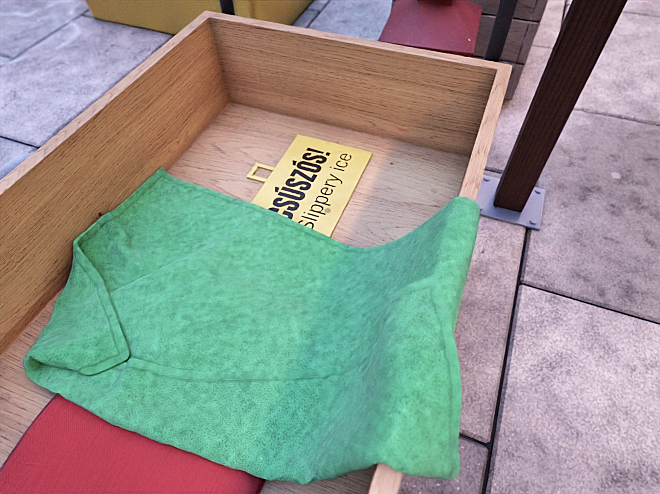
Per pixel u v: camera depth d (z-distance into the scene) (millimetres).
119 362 501
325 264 596
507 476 619
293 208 660
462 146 714
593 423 660
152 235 634
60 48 1368
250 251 611
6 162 1048
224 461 425
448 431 324
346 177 699
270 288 570
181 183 698
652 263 834
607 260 840
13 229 497
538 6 928
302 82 737
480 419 666
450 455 322
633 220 899
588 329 753
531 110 734
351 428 357
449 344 345
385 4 1505
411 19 840
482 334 751
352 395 419
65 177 541
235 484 425
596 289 801
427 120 702
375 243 622
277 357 490
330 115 768
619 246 860
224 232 633
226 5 715
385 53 642
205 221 648
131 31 1426
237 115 810
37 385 506
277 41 695
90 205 591
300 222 643
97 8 1437
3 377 513
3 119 1151
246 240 617
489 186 957
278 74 743
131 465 436
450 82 638
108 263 603
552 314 772
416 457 300
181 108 709
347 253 604
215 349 497
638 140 1049
